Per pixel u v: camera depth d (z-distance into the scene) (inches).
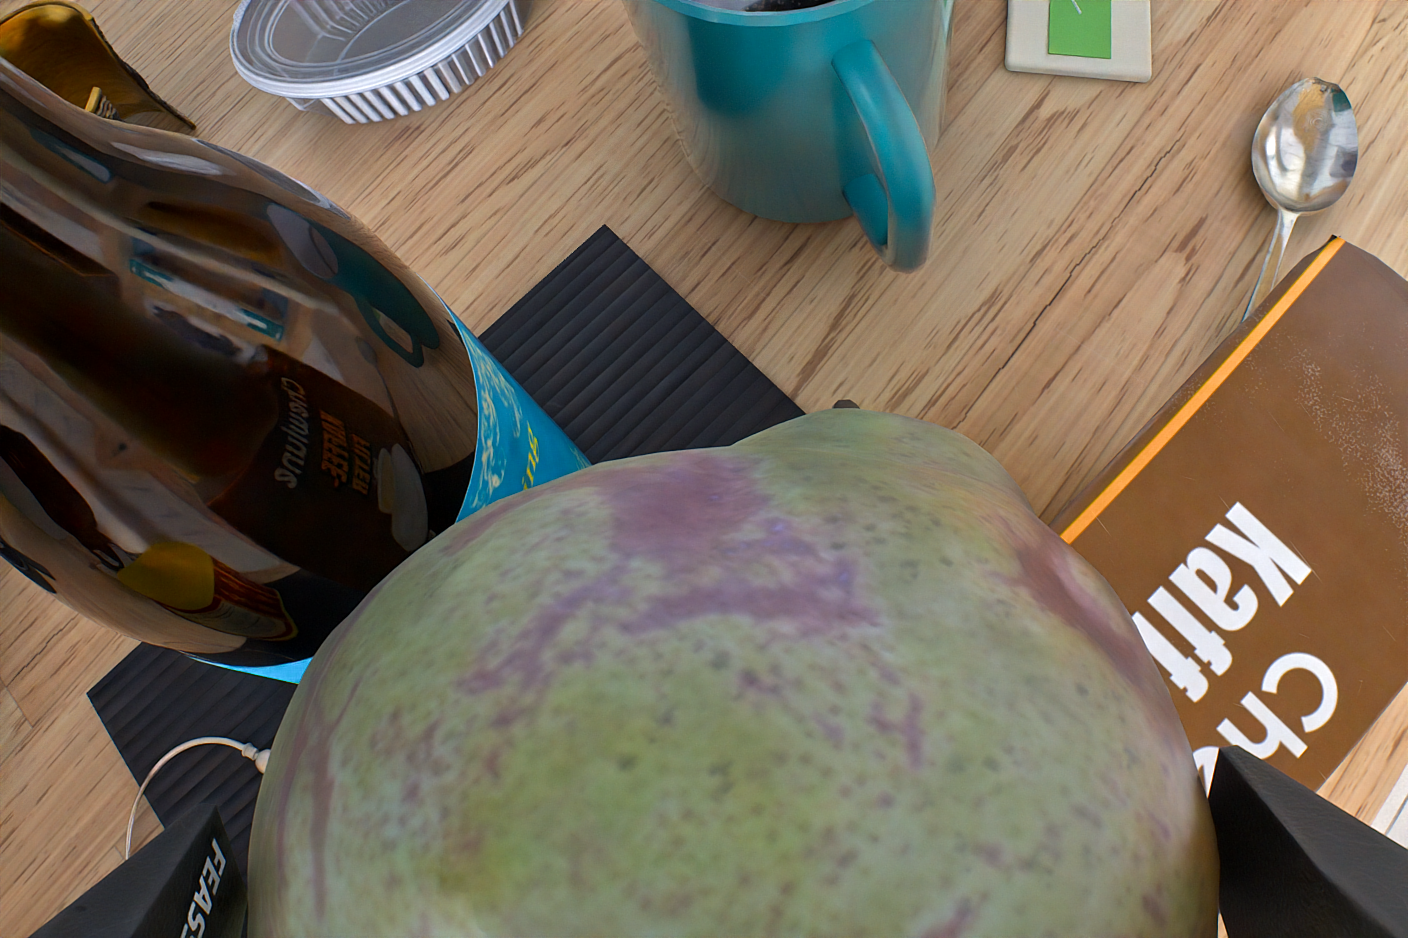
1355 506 4.78
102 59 12.85
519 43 13.74
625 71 13.30
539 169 12.82
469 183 12.87
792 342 11.39
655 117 12.93
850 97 8.93
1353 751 8.68
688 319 11.57
